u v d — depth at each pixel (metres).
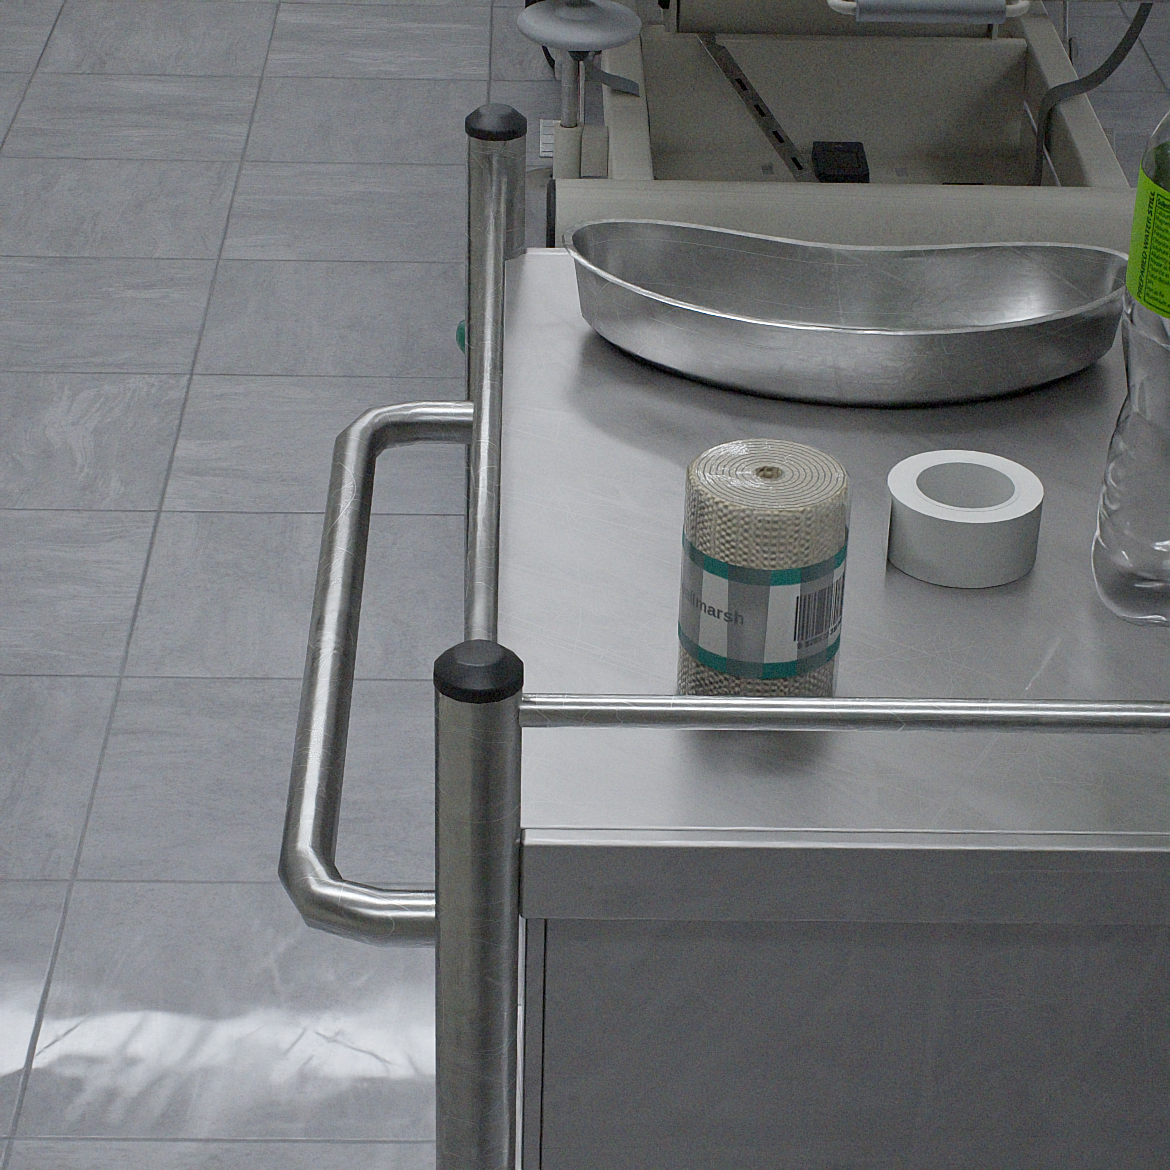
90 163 3.544
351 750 2.418
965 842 0.823
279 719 2.457
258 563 2.690
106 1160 1.969
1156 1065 0.875
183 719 2.454
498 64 3.887
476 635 0.826
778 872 0.824
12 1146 1.979
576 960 0.852
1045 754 0.864
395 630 2.590
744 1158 0.891
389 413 1.168
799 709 0.798
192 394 2.995
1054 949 0.852
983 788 0.847
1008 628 0.928
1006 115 3.127
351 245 3.343
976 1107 0.882
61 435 2.907
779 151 3.026
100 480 2.826
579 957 0.851
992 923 0.835
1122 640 0.923
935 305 1.108
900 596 0.944
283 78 3.821
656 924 0.845
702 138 3.125
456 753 0.794
